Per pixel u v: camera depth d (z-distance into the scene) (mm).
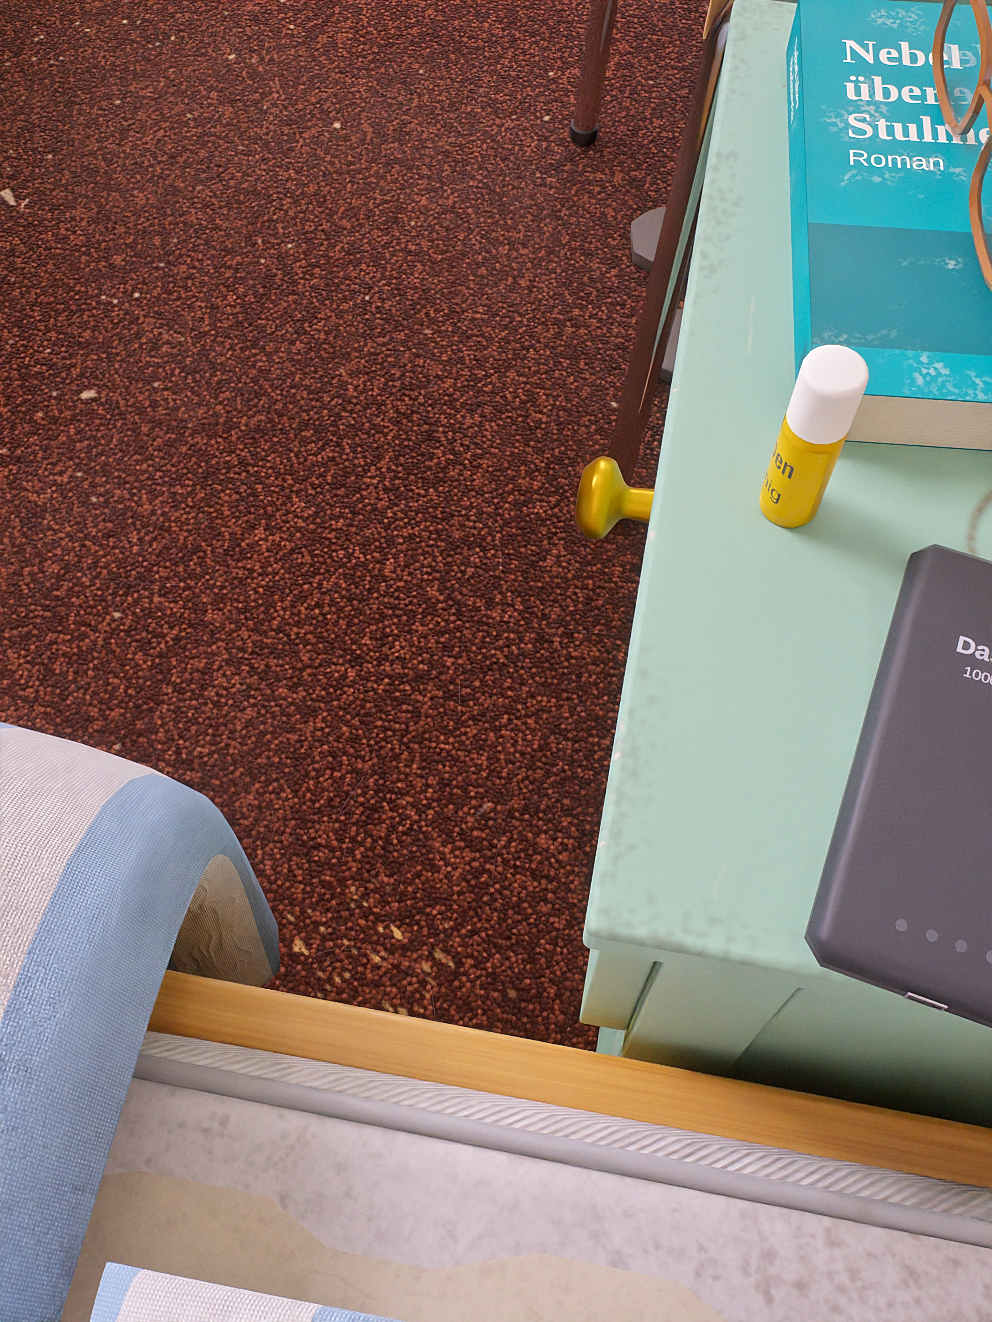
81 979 357
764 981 383
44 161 1170
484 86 1215
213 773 905
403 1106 405
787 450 396
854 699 399
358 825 888
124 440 1032
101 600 967
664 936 366
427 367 1066
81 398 1051
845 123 476
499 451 1028
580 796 898
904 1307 376
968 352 428
